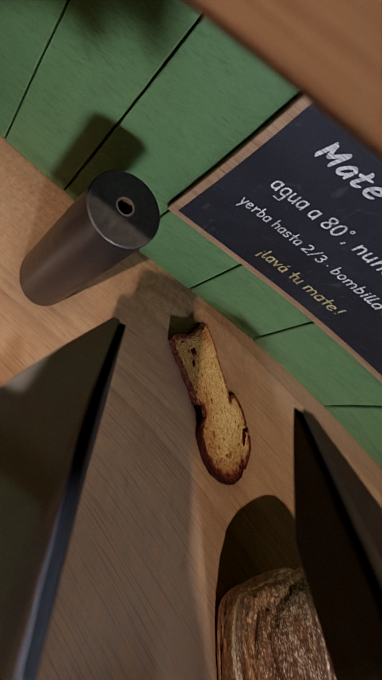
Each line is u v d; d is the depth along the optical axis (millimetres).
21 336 280
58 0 307
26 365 268
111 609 228
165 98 300
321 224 275
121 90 317
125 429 274
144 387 299
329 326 317
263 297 351
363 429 363
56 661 212
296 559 289
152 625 234
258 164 278
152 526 253
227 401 320
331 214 268
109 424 271
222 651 234
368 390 339
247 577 268
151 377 308
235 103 275
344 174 250
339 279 290
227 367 351
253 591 230
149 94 306
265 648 214
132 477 260
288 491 311
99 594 228
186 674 233
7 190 377
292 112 250
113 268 372
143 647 228
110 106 329
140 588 237
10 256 324
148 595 238
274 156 269
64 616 219
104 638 222
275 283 324
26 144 410
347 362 337
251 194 293
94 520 240
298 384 381
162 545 251
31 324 290
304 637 215
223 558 265
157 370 314
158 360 321
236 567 267
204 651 241
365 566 50
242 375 353
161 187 345
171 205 339
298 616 219
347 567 52
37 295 290
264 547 282
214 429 300
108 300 341
